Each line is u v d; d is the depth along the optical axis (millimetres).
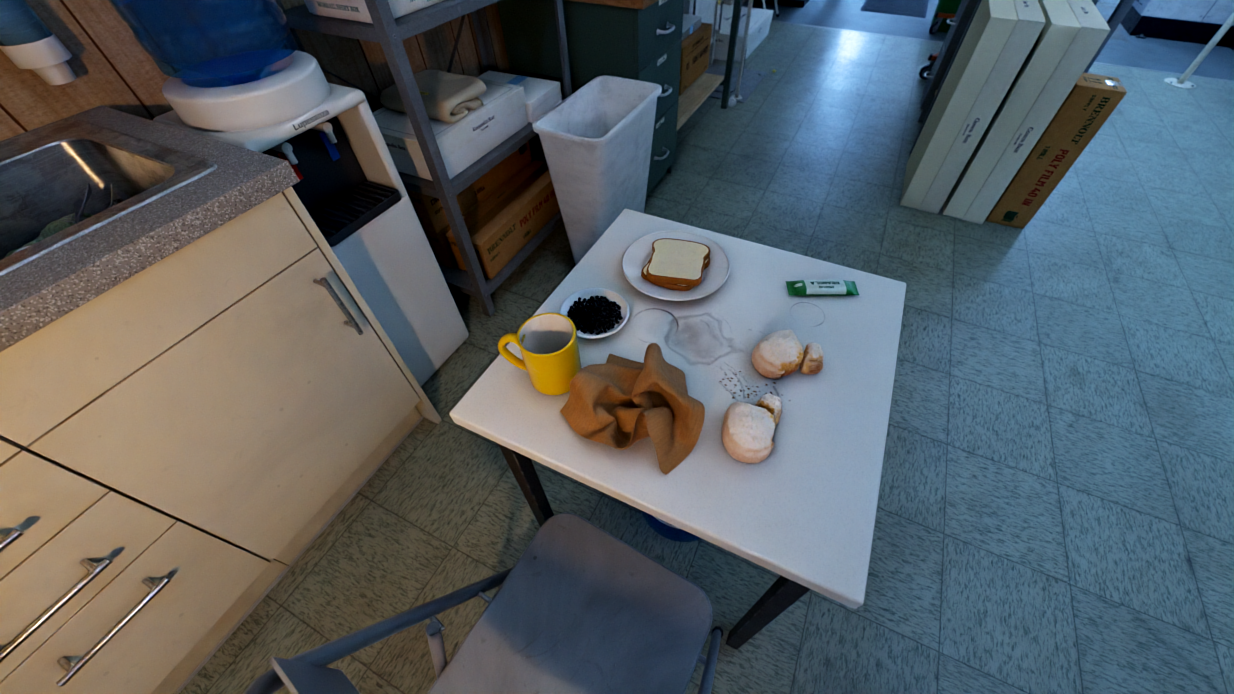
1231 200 2316
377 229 1211
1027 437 1445
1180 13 3831
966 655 1073
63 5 878
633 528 1272
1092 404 1523
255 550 1029
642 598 762
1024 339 1713
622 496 582
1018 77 1796
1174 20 3873
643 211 2060
